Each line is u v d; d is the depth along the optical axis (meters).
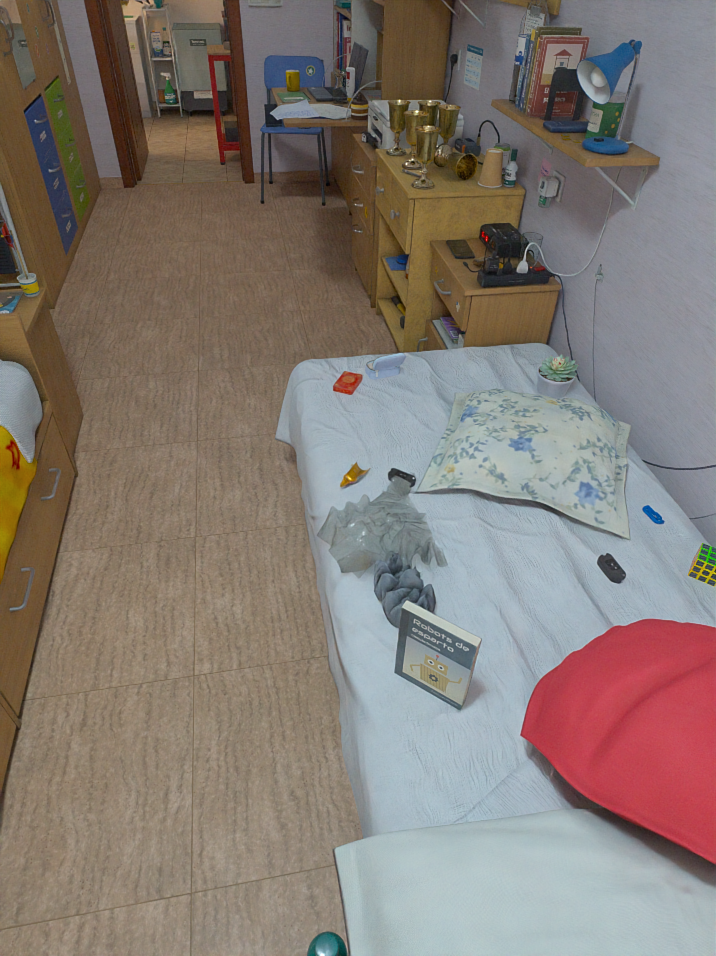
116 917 1.223
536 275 2.024
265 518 2.057
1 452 1.560
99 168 4.426
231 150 4.957
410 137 2.368
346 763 1.232
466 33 2.713
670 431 1.649
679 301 1.560
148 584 1.841
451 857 0.824
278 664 1.654
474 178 2.373
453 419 1.660
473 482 1.474
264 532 2.010
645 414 1.749
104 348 2.839
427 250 2.382
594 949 0.729
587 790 0.844
